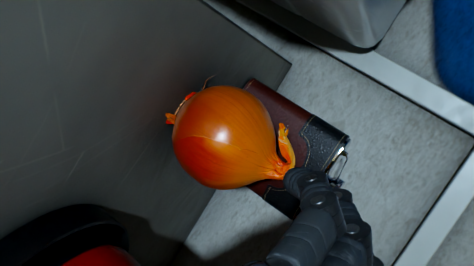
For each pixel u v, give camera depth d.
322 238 0.167
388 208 0.535
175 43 0.337
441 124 0.522
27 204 0.299
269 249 0.577
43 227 0.307
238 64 0.445
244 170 0.365
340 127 0.556
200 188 0.546
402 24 0.539
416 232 0.511
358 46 0.498
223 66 0.421
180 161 0.379
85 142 0.314
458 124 0.499
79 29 0.253
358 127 0.549
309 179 0.199
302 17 0.556
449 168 0.517
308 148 0.454
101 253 0.328
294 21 0.559
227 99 0.366
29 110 0.256
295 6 0.474
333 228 0.174
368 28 0.430
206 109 0.362
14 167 0.271
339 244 0.187
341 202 0.216
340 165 0.554
